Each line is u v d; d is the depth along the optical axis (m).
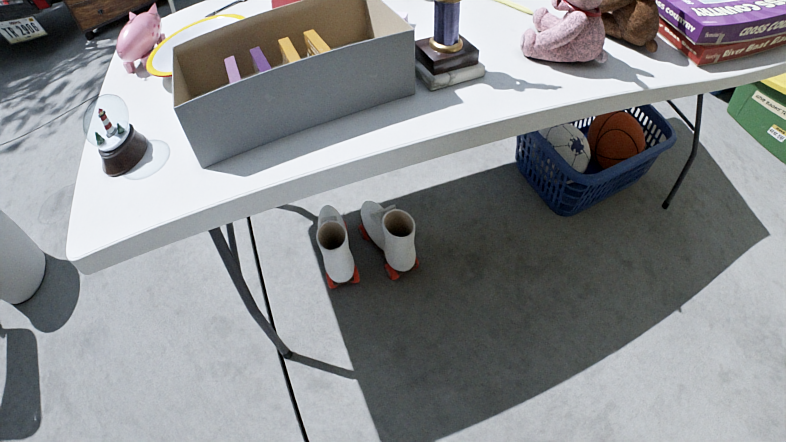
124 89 0.721
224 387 1.112
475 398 1.078
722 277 1.210
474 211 1.423
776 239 1.282
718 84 0.725
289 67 0.507
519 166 1.491
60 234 1.455
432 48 0.618
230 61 0.593
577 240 1.341
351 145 0.575
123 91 0.717
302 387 1.114
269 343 1.189
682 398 0.991
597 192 1.309
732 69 0.735
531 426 1.020
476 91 0.633
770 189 1.443
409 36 0.544
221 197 0.534
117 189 0.558
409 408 1.073
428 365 1.139
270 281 1.305
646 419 0.978
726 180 1.479
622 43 0.744
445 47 0.607
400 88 0.611
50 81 2.331
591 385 1.067
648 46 0.704
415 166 1.546
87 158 0.609
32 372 1.095
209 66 0.634
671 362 1.067
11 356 1.128
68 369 1.112
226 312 1.248
